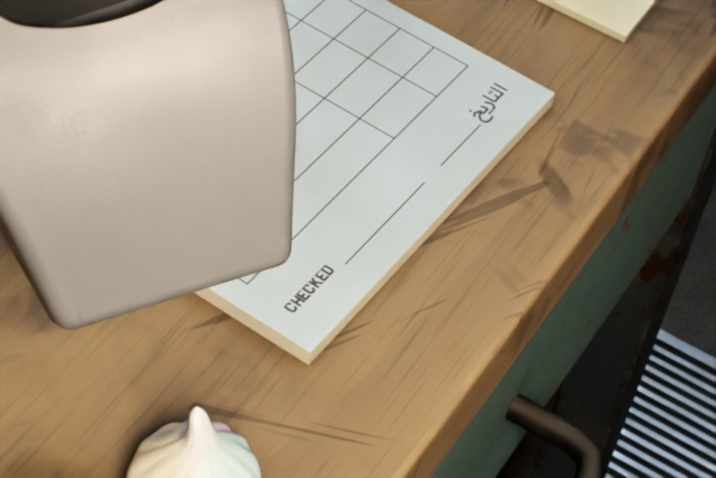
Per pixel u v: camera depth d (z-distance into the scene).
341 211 0.604
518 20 0.686
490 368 0.587
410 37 0.664
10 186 0.432
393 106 0.639
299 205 0.604
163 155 0.442
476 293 0.596
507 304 0.595
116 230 0.445
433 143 0.630
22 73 0.429
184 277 0.457
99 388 0.554
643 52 0.683
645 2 0.697
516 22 0.685
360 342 0.577
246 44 0.443
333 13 0.667
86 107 0.434
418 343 0.580
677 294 1.774
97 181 0.438
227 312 0.578
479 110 0.643
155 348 0.566
